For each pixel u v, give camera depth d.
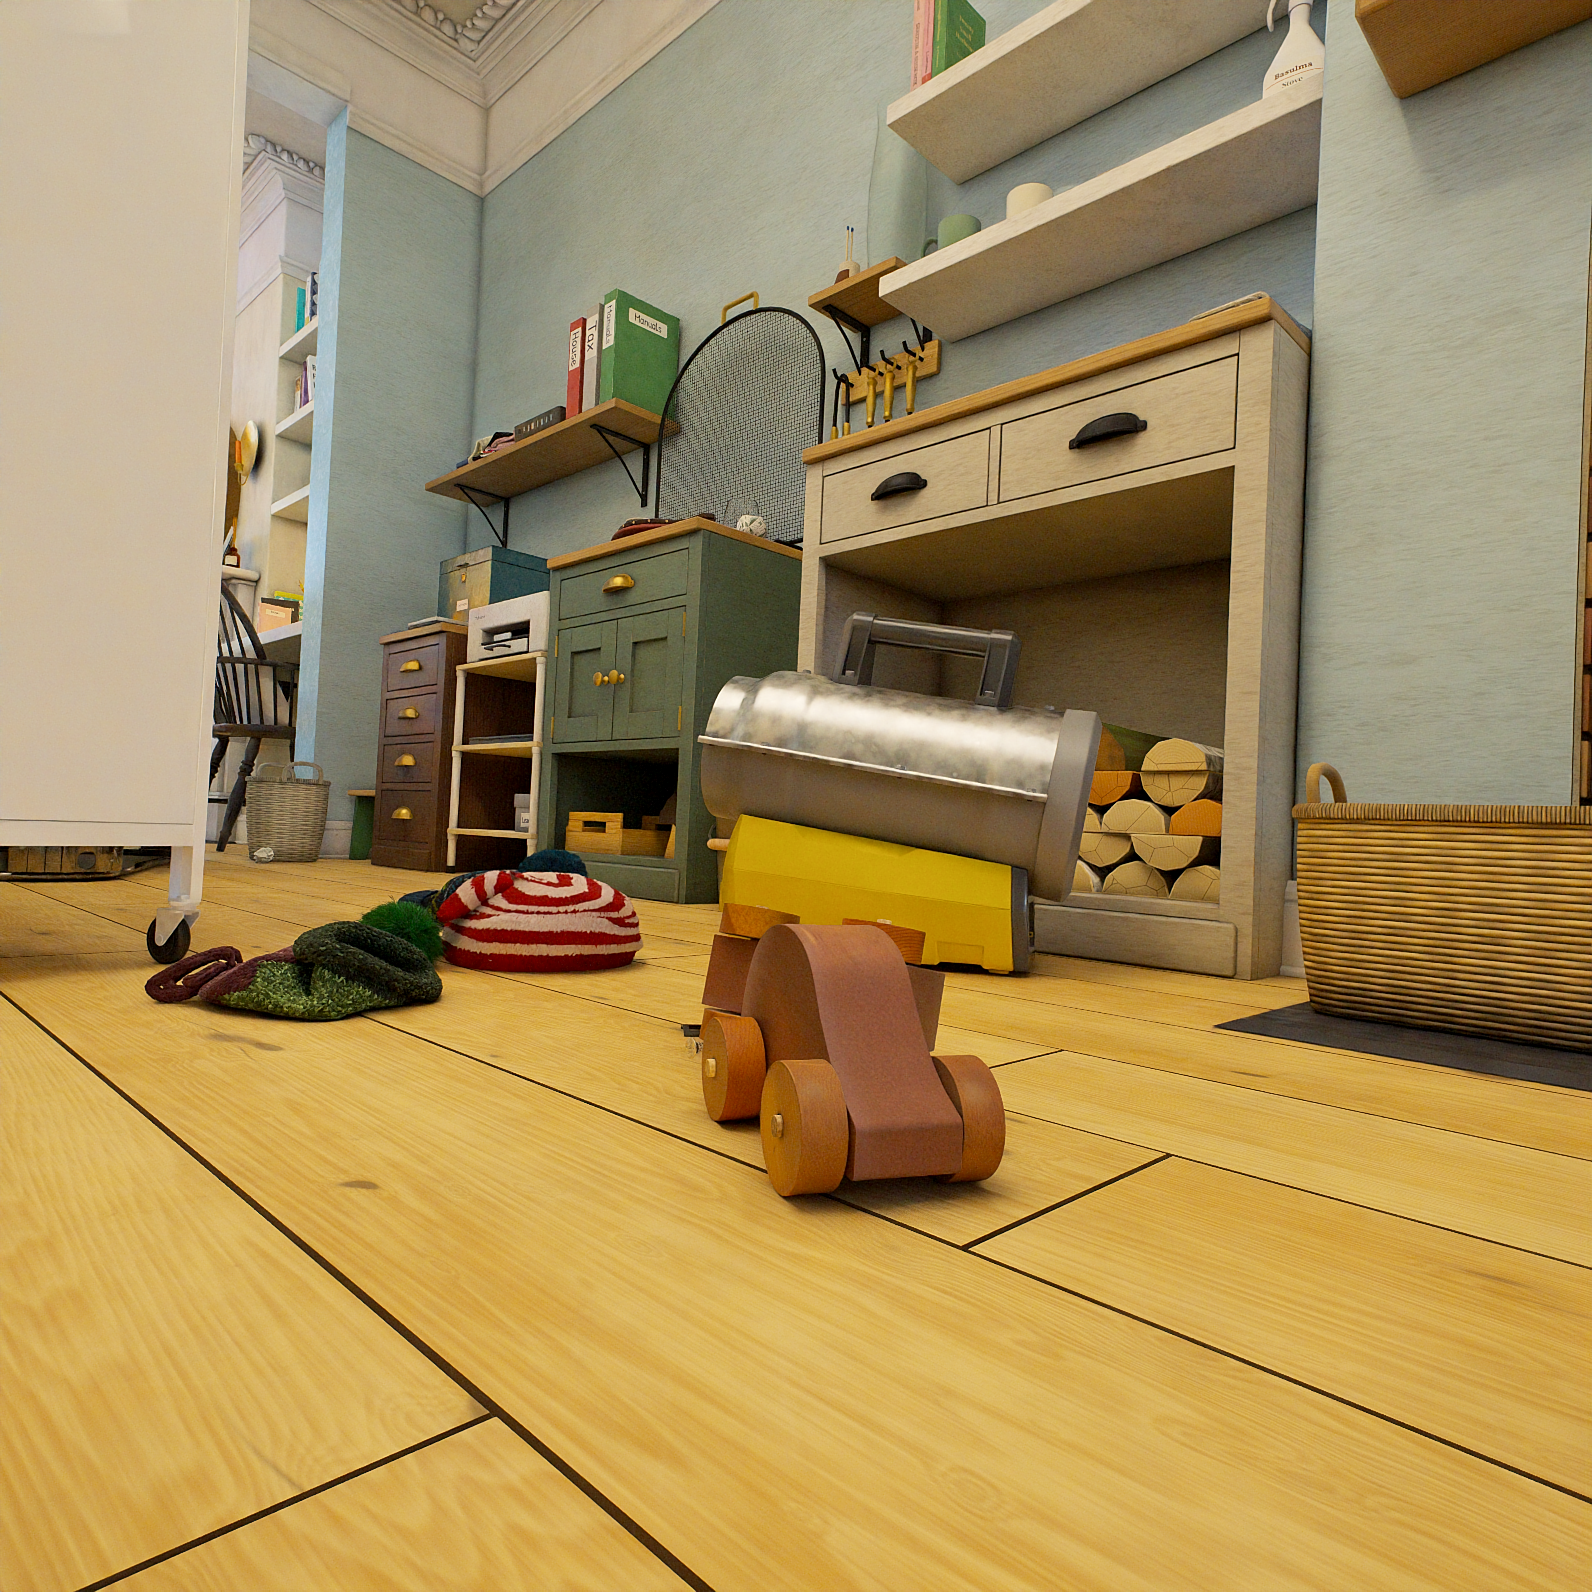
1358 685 1.304
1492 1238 0.438
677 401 2.831
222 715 3.653
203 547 1.004
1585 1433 0.293
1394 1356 0.331
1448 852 0.882
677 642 2.119
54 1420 0.266
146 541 0.952
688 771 2.070
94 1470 0.247
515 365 3.479
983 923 1.175
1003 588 1.988
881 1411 0.283
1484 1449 0.282
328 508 3.322
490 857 2.925
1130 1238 0.416
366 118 3.380
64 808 0.892
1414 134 1.298
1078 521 1.557
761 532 2.242
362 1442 0.260
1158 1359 0.320
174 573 0.977
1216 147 1.537
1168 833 1.433
